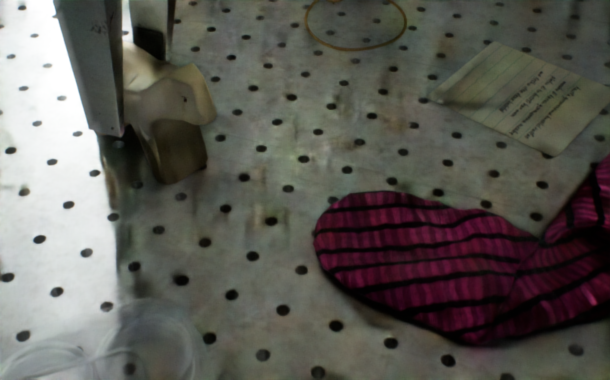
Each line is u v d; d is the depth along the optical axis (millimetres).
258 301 344
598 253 356
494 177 413
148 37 405
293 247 367
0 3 517
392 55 486
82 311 338
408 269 345
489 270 343
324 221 374
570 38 508
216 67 473
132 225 376
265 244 368
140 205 386
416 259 353
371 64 478
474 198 394
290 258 362
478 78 469
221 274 354
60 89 452
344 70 473
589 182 384
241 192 394
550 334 335
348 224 372
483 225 366
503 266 352
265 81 463
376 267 348
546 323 327
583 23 515
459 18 523
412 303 334
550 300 328
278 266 359
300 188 397
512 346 330
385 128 434
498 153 420
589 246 362
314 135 428
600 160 417
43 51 479
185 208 385
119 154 413
